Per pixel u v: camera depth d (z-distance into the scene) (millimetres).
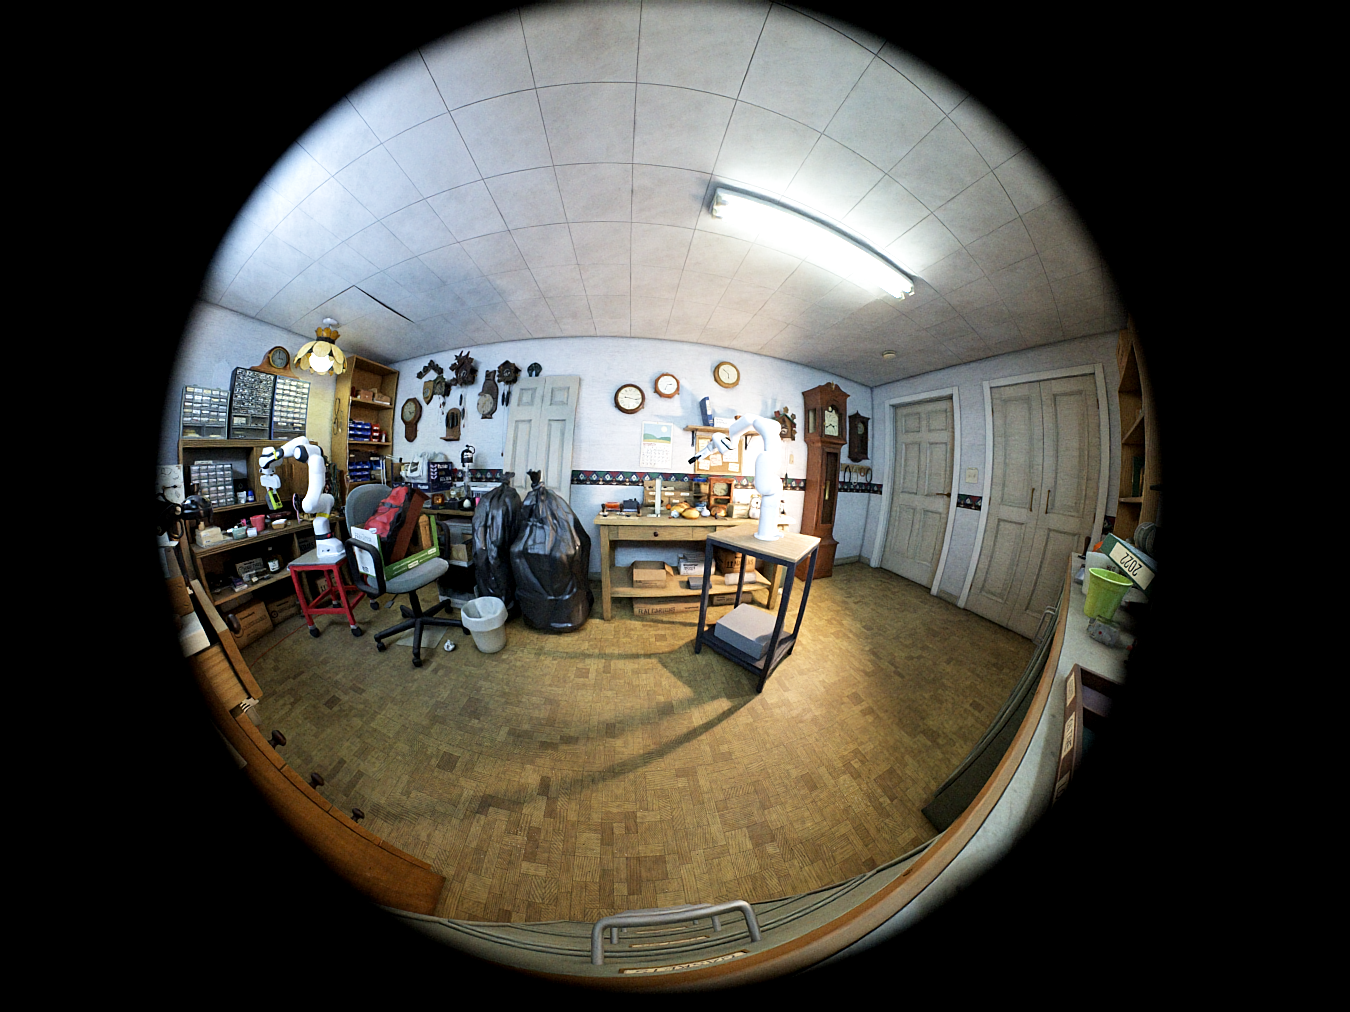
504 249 788
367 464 1450
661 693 953
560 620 1309
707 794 458
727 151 369
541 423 1852
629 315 1587
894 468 2125
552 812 351
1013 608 650
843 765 450
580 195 568
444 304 1077
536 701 810
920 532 1755
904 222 393
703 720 792
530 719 707
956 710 419
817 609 1611
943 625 1014
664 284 1222
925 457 1711
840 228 576
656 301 1408
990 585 891
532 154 338
